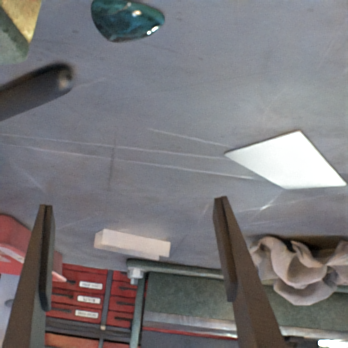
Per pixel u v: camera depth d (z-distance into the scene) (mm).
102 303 2526
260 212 540
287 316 857
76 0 251
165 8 250
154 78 314
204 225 612
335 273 703
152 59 294
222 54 281
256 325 135
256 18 248
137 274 856
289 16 243
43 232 163
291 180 439
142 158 438
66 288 2536
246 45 270
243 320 146
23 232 720
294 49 268
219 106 337
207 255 767
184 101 337
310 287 696
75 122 386
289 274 644
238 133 371
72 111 369
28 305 139
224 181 466
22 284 145
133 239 695
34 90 315
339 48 261
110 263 928
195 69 299
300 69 285
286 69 287
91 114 370
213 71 299
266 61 282
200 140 390
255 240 651
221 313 854
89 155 446
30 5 238
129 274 930
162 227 644
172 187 498
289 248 671
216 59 287
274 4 236
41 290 148
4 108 337
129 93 335
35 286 145
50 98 315
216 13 249
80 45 289
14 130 413
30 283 145
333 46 260
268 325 135
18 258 816
